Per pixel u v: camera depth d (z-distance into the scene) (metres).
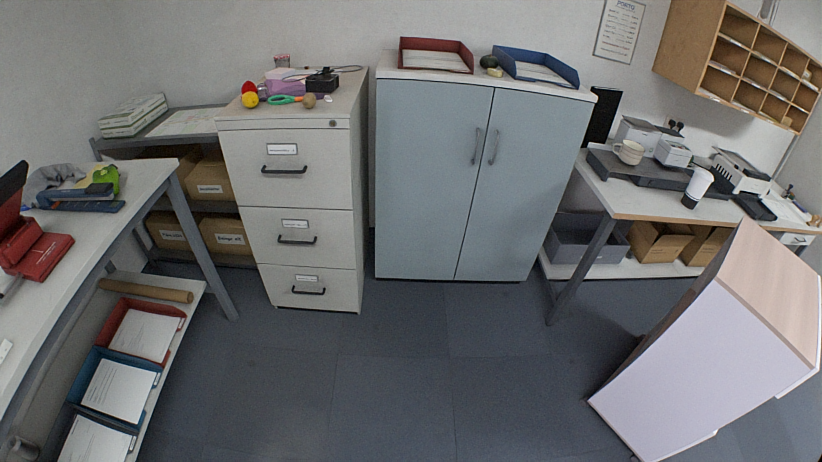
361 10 1.219
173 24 1.197
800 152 1.318
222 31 1.247
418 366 1.389
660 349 0.834
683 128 1.459
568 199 1.832
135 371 0.955
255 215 1.163
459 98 1.069
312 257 1.299
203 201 1.426
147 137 1.179
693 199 1.040
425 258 1.575
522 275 1.650
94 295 1.193
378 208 1.385
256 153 0.996
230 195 1.413
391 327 1.543
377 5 1.205
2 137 0.689
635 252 1.707
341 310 1.532
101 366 0.936
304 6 1.201
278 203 1.126
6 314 0.432
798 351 0.431
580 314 1.606
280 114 0.910
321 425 1.159
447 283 1.766
